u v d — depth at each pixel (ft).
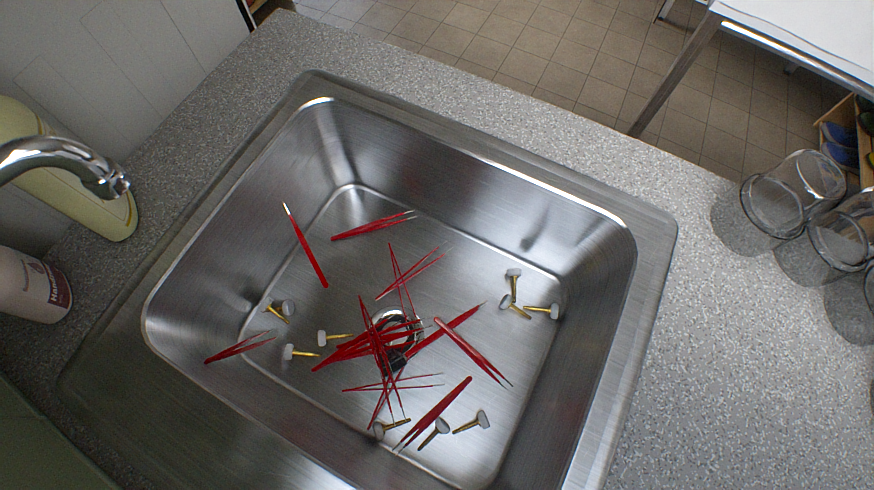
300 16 1.876
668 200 1.440
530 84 5.655
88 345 1.207
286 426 1.234
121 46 1.417
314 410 1.642
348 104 1.632
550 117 1.600
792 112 5.527
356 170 2.074
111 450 1.088
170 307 1.386
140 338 1.224
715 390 1.159
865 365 1.173
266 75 1.708
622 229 1.404
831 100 5.671
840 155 4.800
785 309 1.262
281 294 1.937
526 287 1.949
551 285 1.952
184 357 1.319
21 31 1.079
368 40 1.794
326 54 1.758
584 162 1.509
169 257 1.341
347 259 2.012
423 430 1.665
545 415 1.441
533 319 1.883
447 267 1.993
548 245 1.780
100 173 0.591
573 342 1.546
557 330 1.840
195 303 1.509
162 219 1.412
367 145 1.827
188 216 1.405
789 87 5.754
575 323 1.637
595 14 6.355
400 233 2.071
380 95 1.633
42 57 1.175
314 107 1.659
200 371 1.275
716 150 5.192
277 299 1.926
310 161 1.846
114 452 1.086
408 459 1.633
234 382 1.382
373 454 1.466
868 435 1.080
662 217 1.397
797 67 5.666
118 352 1.203
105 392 1.151
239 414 1.134
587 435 1.109
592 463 1.078
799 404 1.132
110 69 1.421
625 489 1.054
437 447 1.656
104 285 1.306
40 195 1.031
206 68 1.845
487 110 1.614
